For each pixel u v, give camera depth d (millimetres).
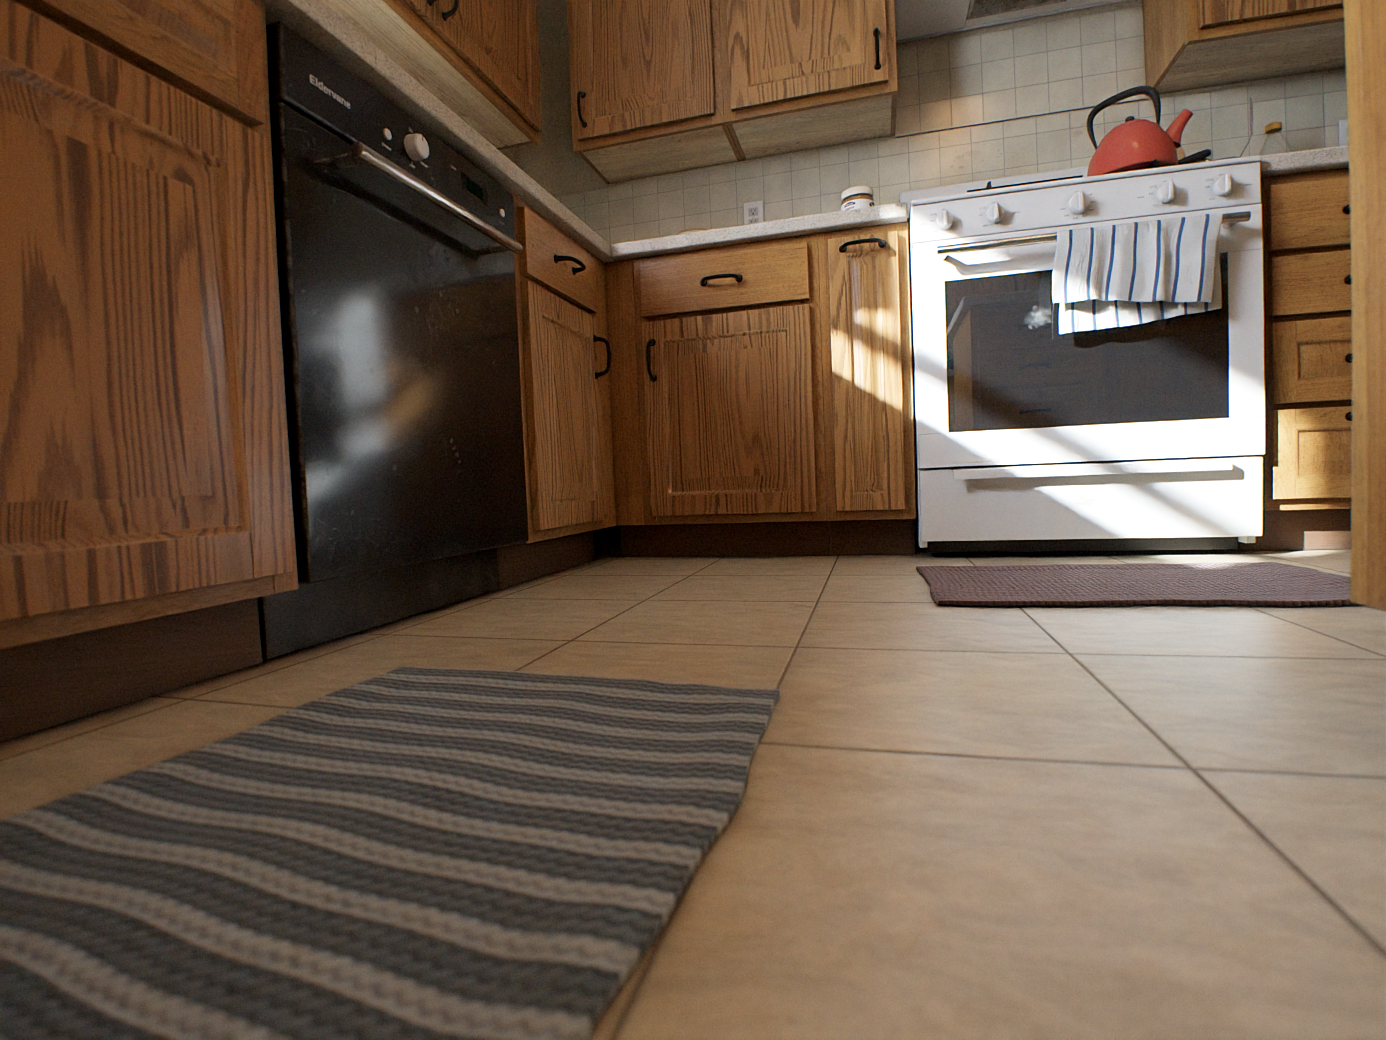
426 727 624
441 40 1688
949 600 1112
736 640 942
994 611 1057
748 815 448
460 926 334
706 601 1257
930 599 1181
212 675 840
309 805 472
